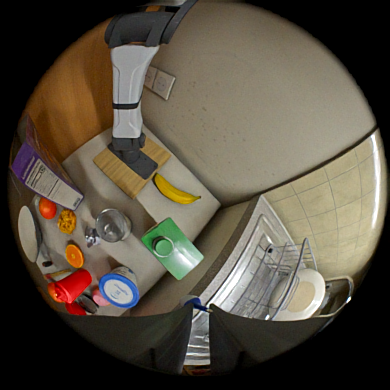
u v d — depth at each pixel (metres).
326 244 0.213
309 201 0.217
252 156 0.278
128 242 0.284
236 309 0.174
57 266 0.115
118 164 0.330
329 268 0.218
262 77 0.138
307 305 0.085
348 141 0.077
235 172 0.347
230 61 0.144
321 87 0.066
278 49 0.066
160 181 0.355
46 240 0.123
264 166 0.272
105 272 0.215
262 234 0.273
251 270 0.229
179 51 0.165
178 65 0.203
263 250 0.265
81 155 0.285
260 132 0.225
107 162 0.314
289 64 0.080
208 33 0.098
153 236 0.158
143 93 0.342
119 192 0.321
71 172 0.252
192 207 0.407
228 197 0.441
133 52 0.062
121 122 0.174
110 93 0.262
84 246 0.212
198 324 0.129
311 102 0.106
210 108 0.259
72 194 0.196
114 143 0.218
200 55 0.159
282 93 0.137
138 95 0.139
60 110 0.124
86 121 0.266
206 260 0.265
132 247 0.284
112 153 0.330
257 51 0.096
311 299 0.092
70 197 0.191
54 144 0.178
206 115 0.280
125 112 0.157
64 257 0.153
